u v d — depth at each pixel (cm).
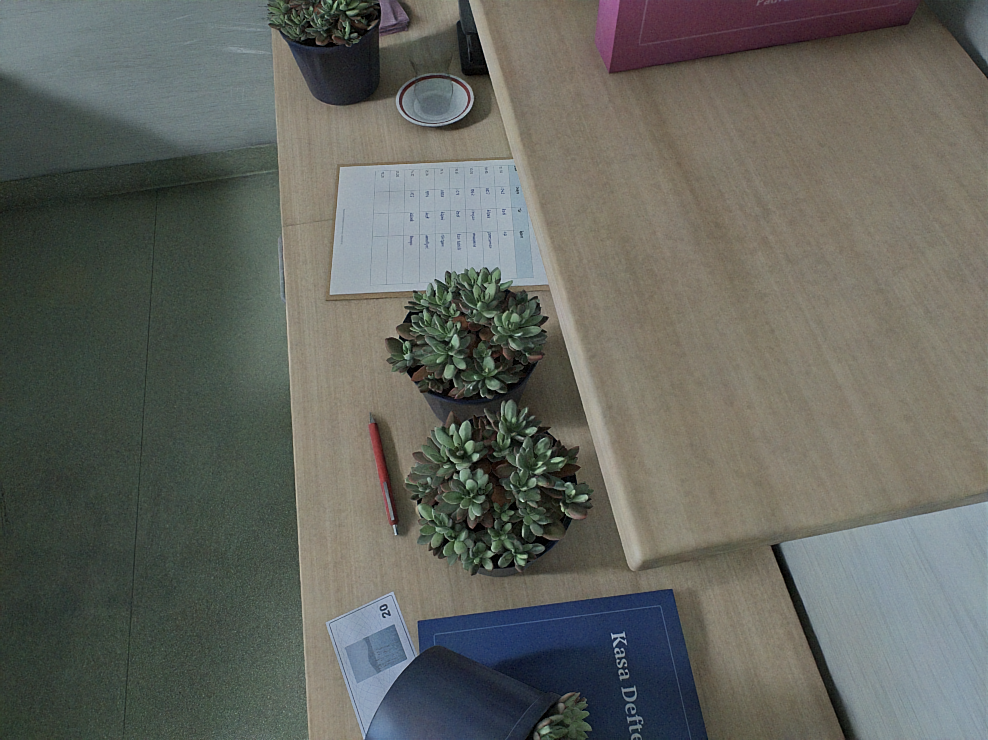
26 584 157.8
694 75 35.6
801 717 62.5
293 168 96.1
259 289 197.3
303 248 89.2
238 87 193.7
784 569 70.8
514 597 67.8
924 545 48.5
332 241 89.4
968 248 30.0
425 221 90.7
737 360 27.4
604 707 61.7
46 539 162.8
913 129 33.6
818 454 25.5
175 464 171.7
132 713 144.7
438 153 97.2
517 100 34.9
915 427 25.9
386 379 79.8
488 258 87.6
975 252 29.9
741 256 29.9
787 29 35.9
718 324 28.3
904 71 35.6
